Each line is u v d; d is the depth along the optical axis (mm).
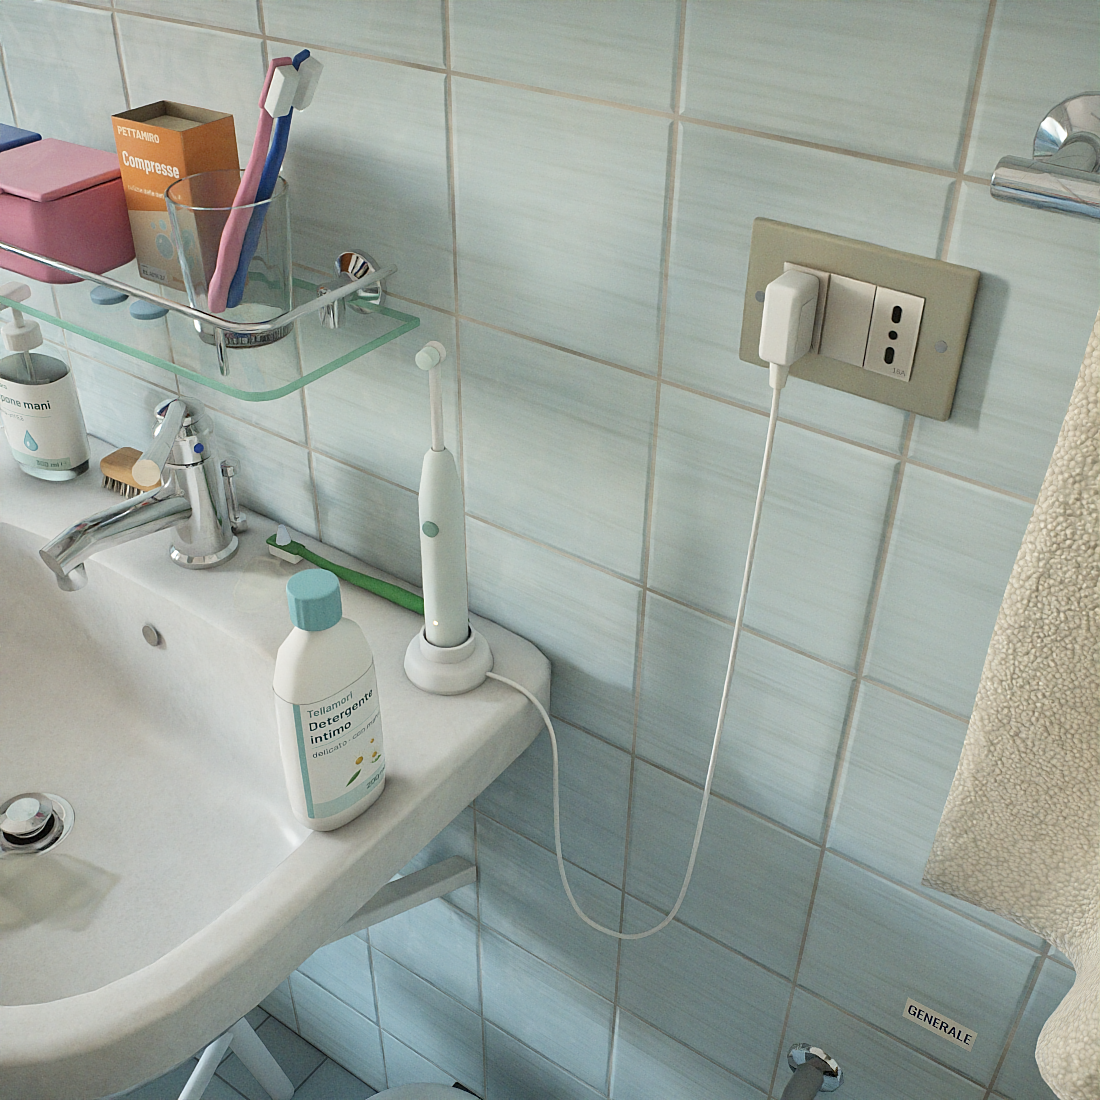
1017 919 630
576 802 951
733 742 817
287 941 683
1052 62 508
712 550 748
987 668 559
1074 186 456
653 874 937
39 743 980
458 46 681
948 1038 829
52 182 785
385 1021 1354
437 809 774
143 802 930
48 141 858
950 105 541
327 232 813
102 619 986
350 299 803
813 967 878
